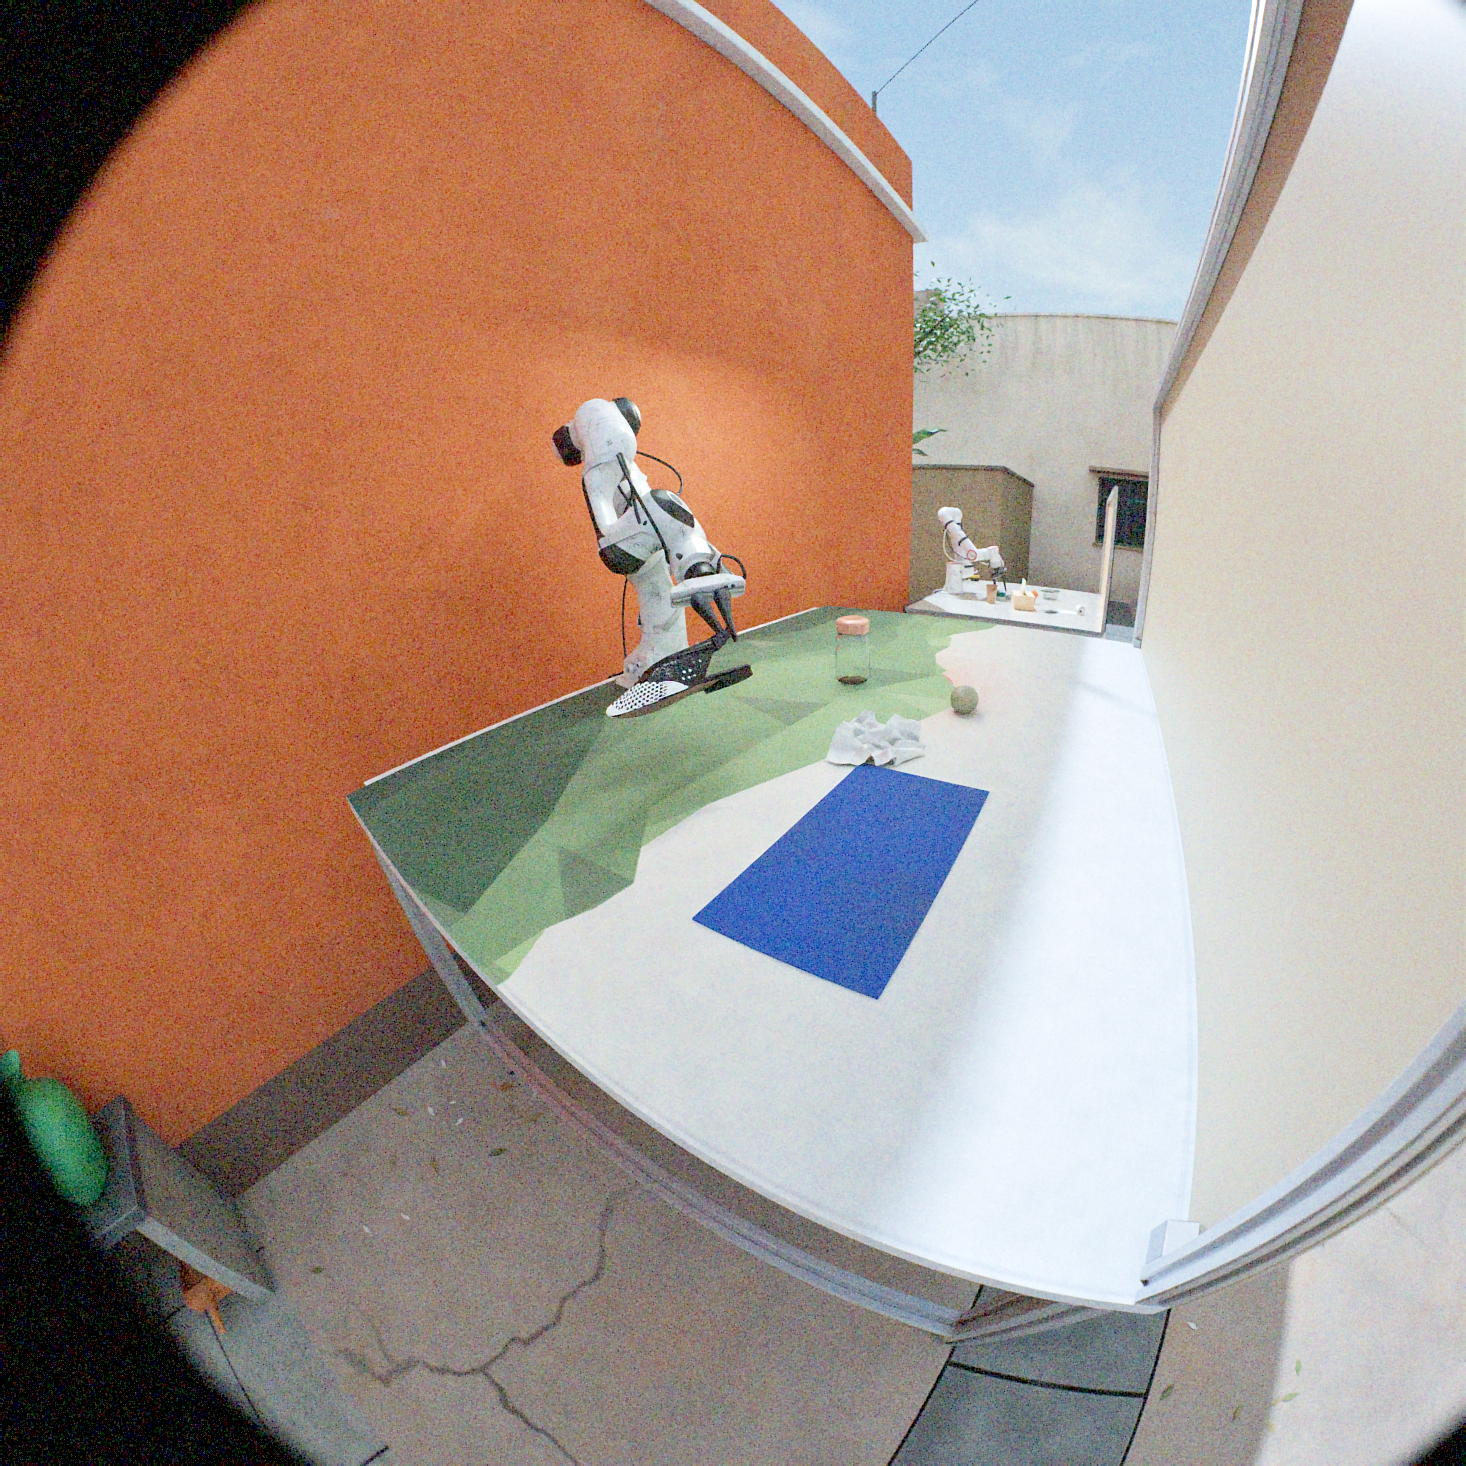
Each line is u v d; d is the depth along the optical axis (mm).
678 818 705
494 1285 450
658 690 693
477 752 867
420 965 968
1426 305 101
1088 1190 245
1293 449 335
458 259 694
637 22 593
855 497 2745
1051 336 7421
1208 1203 192
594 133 787
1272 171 208
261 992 537
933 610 3072
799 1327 522
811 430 2234
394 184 441
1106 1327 454
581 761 854
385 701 875
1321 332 233
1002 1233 225
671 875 588
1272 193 229
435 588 949
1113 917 517
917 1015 414
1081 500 8299
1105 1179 250
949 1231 230
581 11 431
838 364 2308
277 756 635
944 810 732
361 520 739
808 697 1170
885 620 1966
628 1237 658
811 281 1935
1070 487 8306
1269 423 392
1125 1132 283
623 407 981
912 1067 363
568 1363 344
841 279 2138
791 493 2203
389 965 881
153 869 334
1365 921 173
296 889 668
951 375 8468
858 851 642
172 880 376
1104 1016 394
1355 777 219
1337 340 211
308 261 380
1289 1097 176
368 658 822
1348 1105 124
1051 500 8540
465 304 770
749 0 810
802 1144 297
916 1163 282
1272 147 185
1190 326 720
